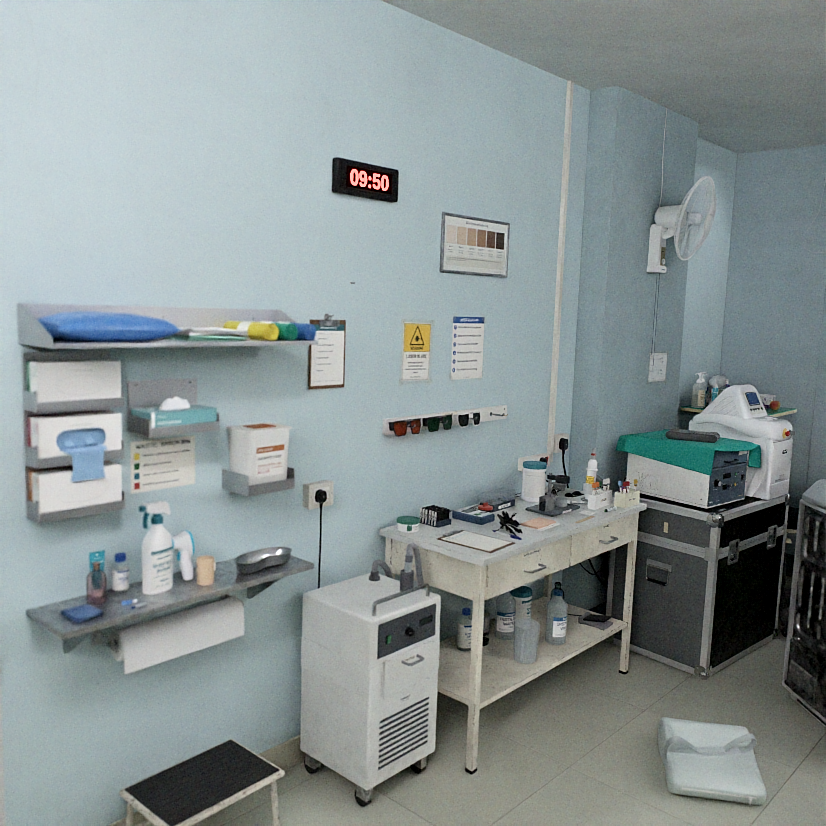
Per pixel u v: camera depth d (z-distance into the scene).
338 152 2.722
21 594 2.093
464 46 3.134
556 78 3.614
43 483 2.031
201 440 2.446
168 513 2.268
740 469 3.791
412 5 2.826
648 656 3.841
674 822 2.611
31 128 1.986
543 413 3.835
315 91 2.622
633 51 3.243
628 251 3.968
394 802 2.669
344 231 2.780
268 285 2.567
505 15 2.893
